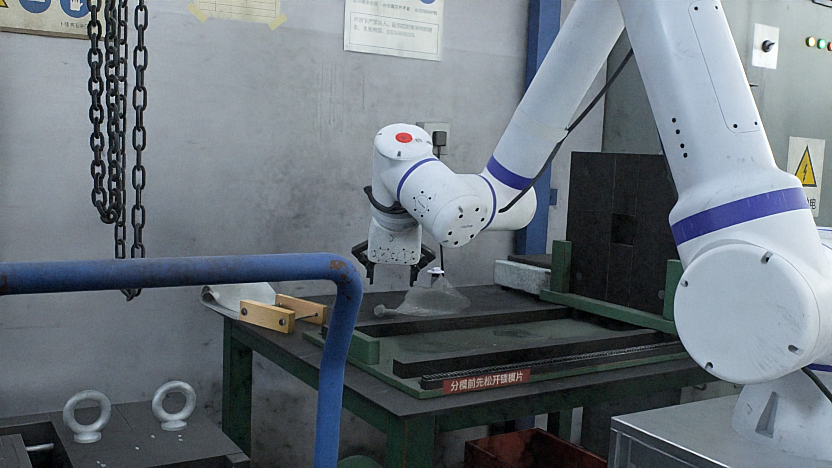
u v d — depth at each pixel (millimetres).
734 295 874
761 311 853
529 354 1285
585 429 2604
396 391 1139
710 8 947
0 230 1637
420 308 1703
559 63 1246
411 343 1376
